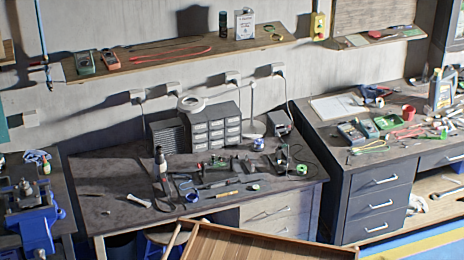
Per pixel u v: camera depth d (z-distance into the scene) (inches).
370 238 173.56
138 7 148.02
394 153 158.83
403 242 180.62
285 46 166.55
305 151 164.16
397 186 164.68
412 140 162.64
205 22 155.60
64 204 144.89
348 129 163.87
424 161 162.72
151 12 149.75
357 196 161.94
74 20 144.81
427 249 178.28
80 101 156.91
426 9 173.93
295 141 167.24
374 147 160.68
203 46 152.01
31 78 149.33
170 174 157.96
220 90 167.93
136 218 146.62
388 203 165.25
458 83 182.11
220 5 154.28
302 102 175.42
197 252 136.53
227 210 165.25
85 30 147.03
